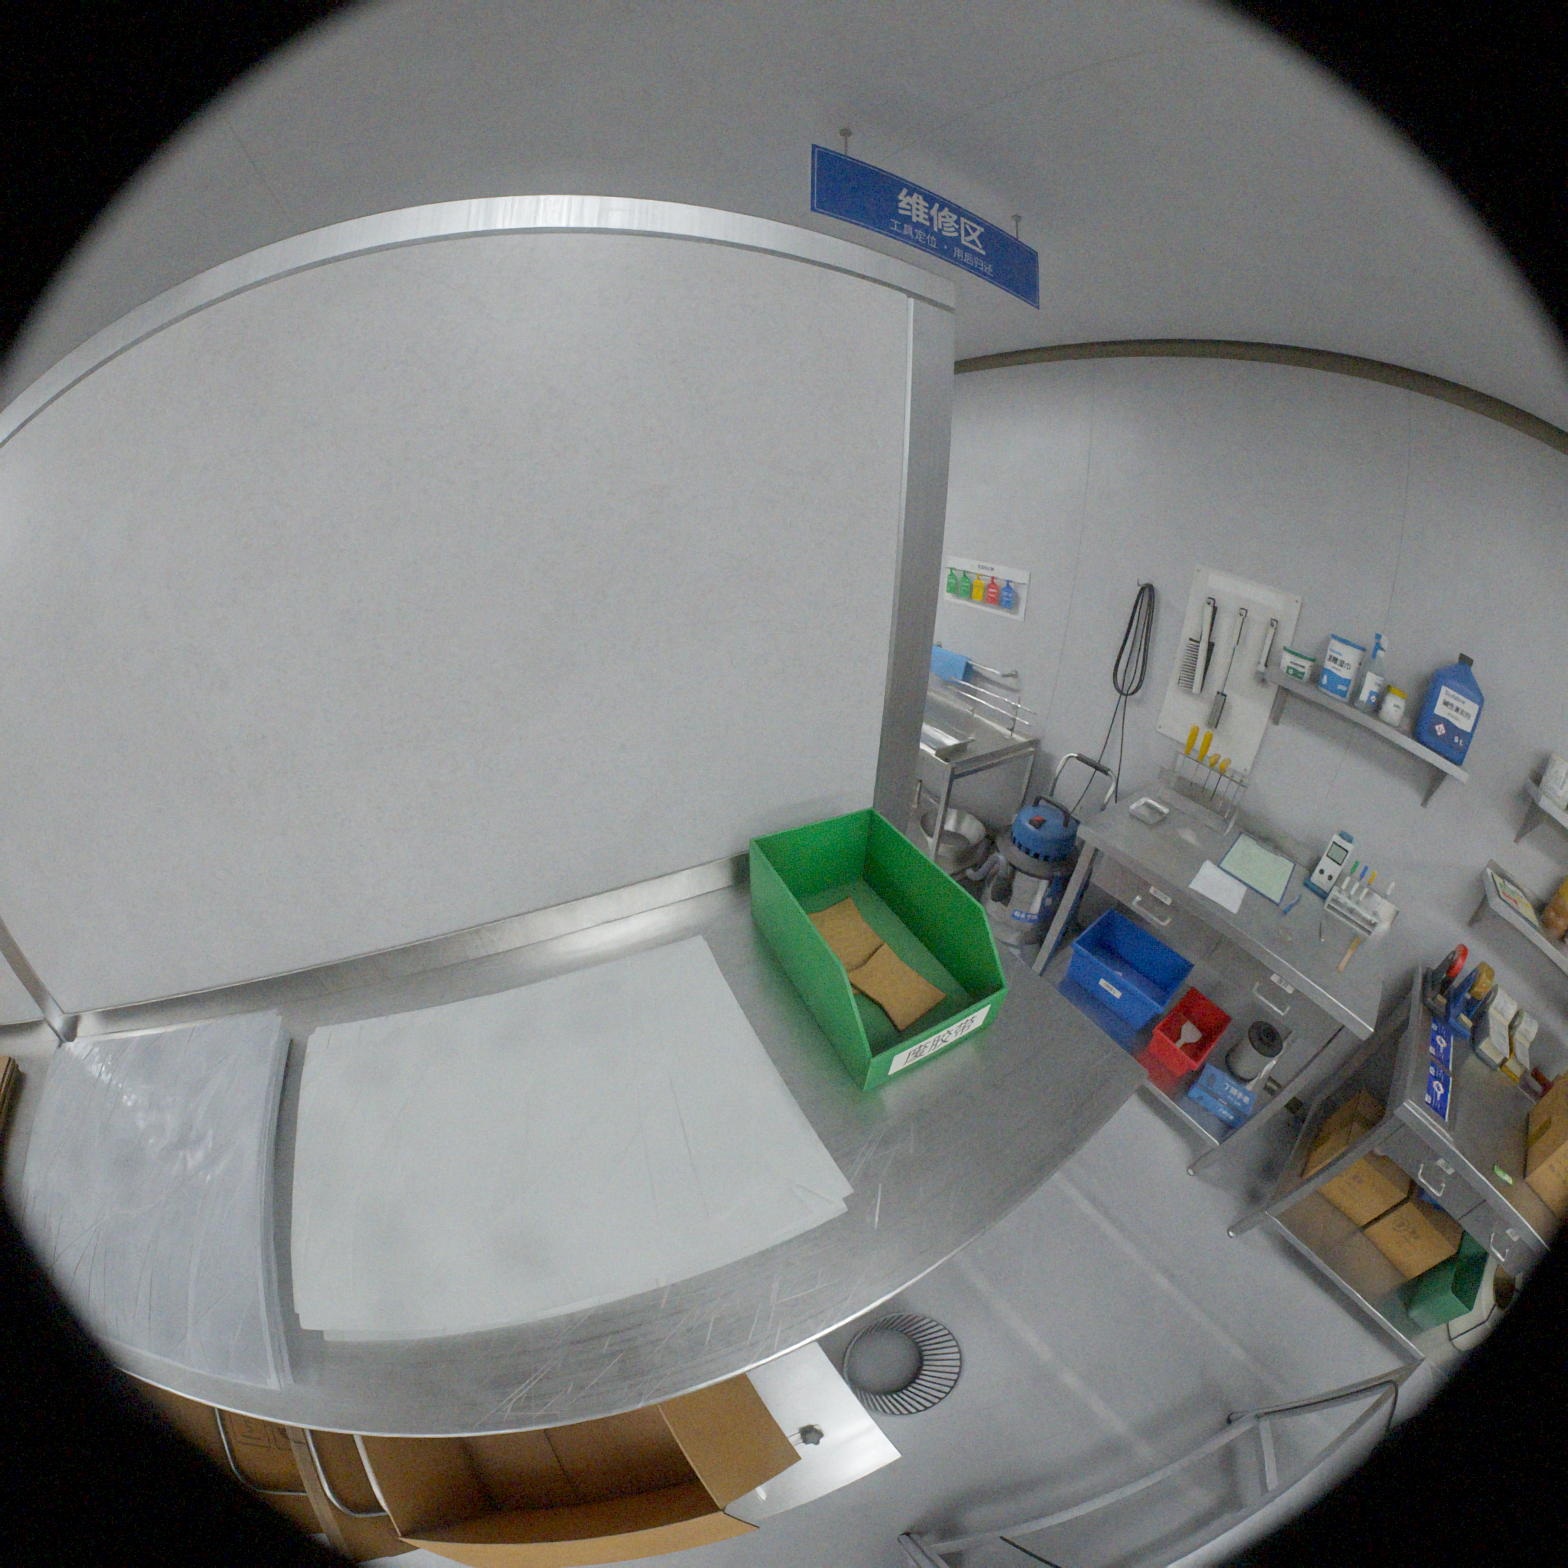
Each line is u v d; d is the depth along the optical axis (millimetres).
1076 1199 1052
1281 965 801
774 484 296
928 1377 664
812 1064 281
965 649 2353
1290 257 333
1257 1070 1058
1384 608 746
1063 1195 1073
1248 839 1217
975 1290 867
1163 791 1470
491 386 192
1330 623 920
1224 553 1175
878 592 372
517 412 207
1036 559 1858
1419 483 511
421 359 165
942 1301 853
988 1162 219
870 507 335
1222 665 1285
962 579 2198
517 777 301
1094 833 1279
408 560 214
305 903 249
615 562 274
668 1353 132
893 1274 170
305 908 250
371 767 247
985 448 1887
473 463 209
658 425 246
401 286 136
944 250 632
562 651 282
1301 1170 750
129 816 150
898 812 496
